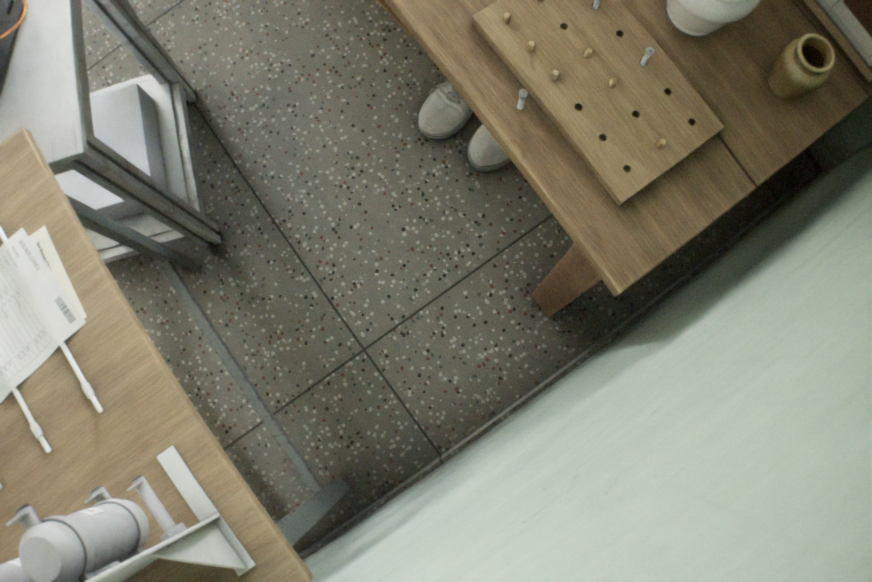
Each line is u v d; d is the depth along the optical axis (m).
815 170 1.586
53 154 0.983
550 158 0.928
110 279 0.894
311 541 1.590
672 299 1.425
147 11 1.754
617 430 0.645
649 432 0.556
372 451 1.613
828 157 1.525
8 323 0.882
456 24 0.952
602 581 0.333
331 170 1.692
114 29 1.299
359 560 0.945
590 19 0.929
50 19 1.010
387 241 1.670
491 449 1.182
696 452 0.423
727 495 0.325
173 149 1.551
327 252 1.669
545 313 1.631
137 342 0.877
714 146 0.927
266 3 1.749
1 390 0.869
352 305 1.654
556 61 0.922
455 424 1.618
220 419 1.626
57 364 0.875
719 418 0.455
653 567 0.307
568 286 1.263
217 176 1.695
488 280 1.656
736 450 0.375
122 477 0.857
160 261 1.544
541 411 1.205
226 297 1.660
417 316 1.648
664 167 0.903
